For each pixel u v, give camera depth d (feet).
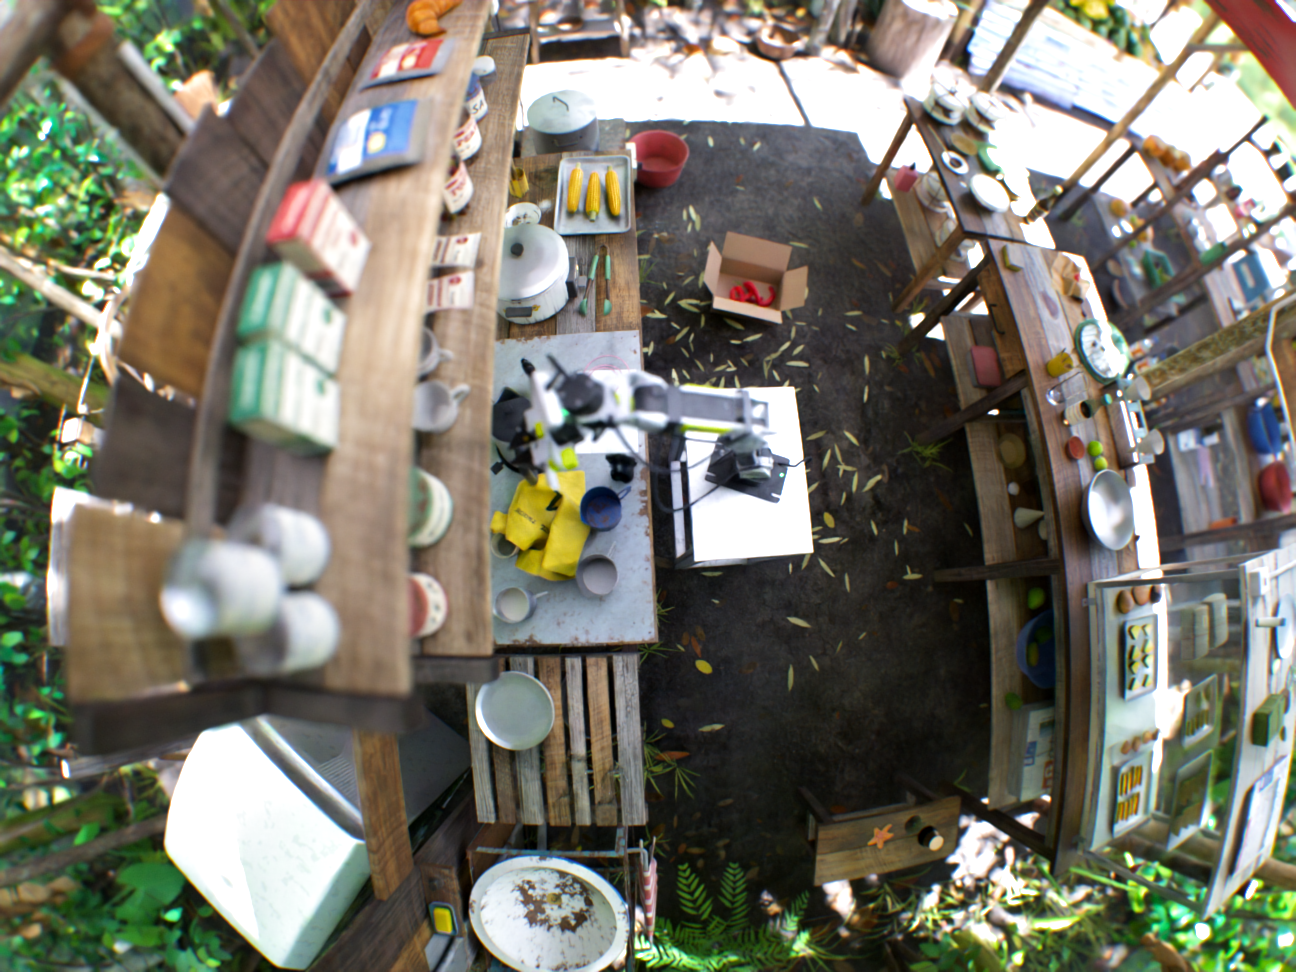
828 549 6.855
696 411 2.782
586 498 4.099
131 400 1.049
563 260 4.203
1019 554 5.520
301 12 1.469
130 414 1.048
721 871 5.890
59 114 4.103
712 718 6.383
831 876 4.639
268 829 3.129
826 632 6.616
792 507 4.326
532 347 4.631
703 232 7.925
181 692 1.111
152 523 1.134
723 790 6.164
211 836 3.058
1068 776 3.542
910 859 4.645
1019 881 5.389
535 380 2.440
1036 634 5.195
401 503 1.584
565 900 3.804
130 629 0.989
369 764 2.670
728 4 9.070
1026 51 8.243
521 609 3.960
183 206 1.159
